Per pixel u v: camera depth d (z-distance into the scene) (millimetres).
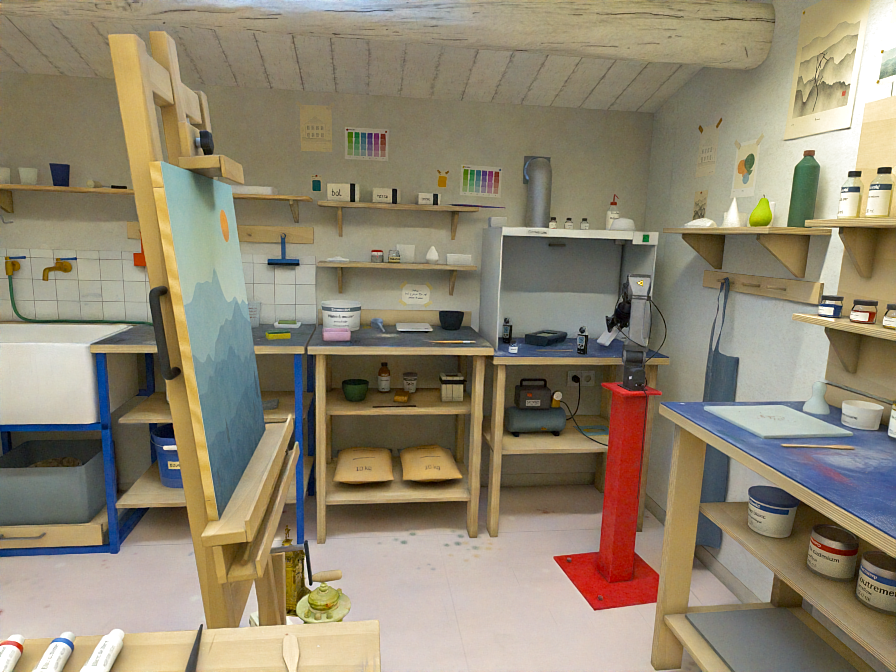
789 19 2089
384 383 2974
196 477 1071
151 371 2918
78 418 2397
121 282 2862
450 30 2043
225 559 1027
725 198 2454
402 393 2881
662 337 2966
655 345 3038
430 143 2951
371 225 2985
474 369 2651
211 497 1046
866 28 1766
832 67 1892
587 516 3005
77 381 2371
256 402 1464
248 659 795
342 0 1960
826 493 1193
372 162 2931
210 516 1052
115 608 2166
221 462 1107
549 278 3030
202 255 1121
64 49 2480
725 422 1648
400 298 3069
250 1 1929
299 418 2523
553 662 1961
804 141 2013
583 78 2723
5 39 2407
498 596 2312
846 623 1302
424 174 2974
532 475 3336
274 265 2940
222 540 1010
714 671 1658
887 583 1330
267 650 813
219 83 2763
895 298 1647
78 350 2350
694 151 2689
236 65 2607
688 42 2143
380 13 1987
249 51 2497
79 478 2579
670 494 1848
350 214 2962
